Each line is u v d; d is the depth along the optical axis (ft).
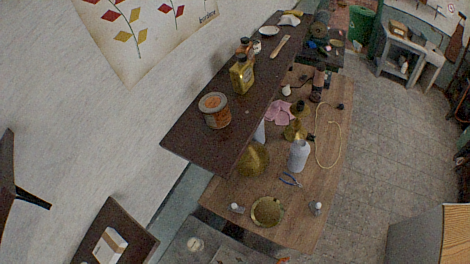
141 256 1.022
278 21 2.885
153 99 1.539
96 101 1.072
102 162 1.245
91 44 0.888
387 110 6.032
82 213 1.129
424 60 4.759
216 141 1.634
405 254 2.340
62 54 0.740
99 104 1.100
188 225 2.651
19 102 0.572
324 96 3.593
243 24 2.381
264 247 4.494
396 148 5.039
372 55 7.771
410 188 4.062
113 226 1.184
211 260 2.217
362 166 5.115
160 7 1.212
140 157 1.602
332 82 3.785
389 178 4.563
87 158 1.114
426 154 4.412
